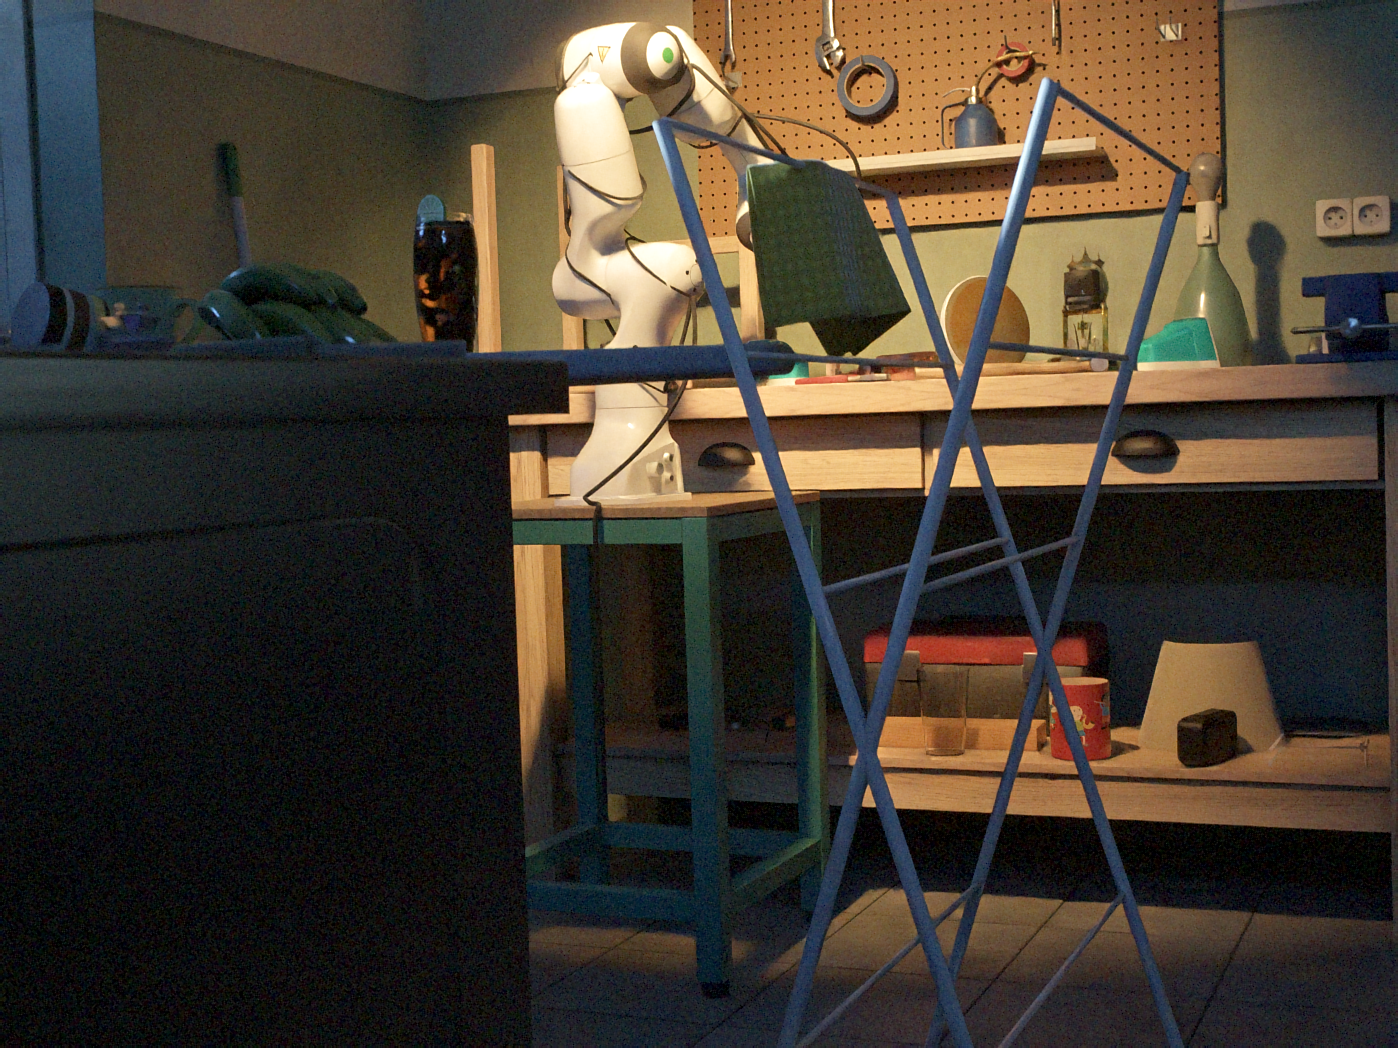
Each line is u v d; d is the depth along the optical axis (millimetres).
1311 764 2959
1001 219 3545
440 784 1267
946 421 3070
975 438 2014
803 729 3040
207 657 1090
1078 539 1976
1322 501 3372
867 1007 2618
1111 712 3538
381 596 1218
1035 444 3016
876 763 1445
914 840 3636
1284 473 2871
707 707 2660
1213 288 3188
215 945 1094
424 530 1255
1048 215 3509
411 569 1243
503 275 3980
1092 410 2978
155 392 1010
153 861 1055
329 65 3695
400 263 3922
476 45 3975
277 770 1138
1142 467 2953
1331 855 3400
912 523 3667
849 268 1813
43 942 991
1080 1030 2491
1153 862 3395
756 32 3709
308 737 1160
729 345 1469
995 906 3130
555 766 3388
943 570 3648
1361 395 2771
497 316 3445
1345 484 2852
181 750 1073
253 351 1206
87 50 3090
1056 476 3006
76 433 1011
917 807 3138
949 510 3637
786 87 3692
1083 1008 2582
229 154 3371
